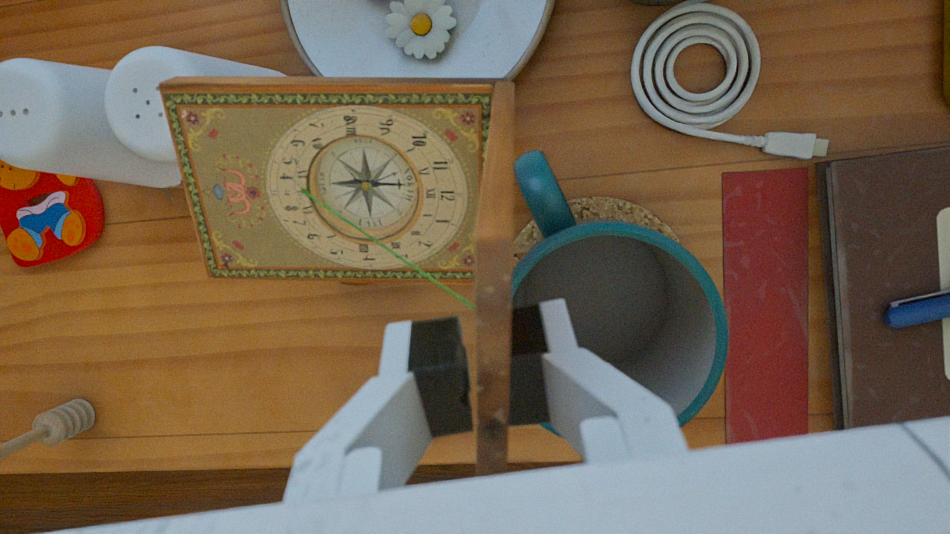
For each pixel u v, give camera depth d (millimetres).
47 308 364
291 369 344
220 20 326
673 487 69
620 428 87
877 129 283
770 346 302
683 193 300
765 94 289
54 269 360
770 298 299
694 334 241
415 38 300
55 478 1267
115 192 348
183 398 357
